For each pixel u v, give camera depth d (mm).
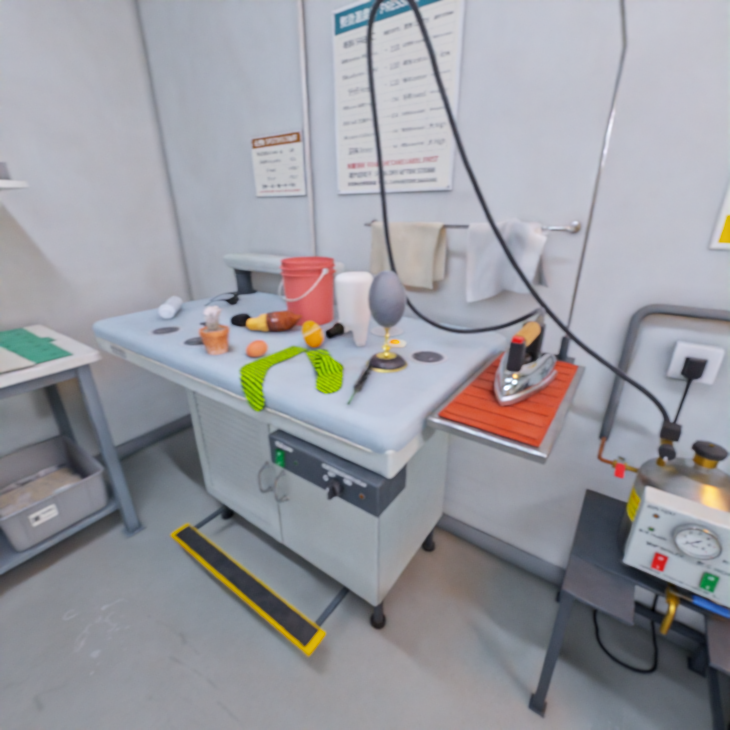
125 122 1742
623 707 1014
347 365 910
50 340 1405
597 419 1096
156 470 1955
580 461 1163
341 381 818
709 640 739
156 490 1815
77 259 1705
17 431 1661
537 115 954
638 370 999
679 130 815
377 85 1158
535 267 935
